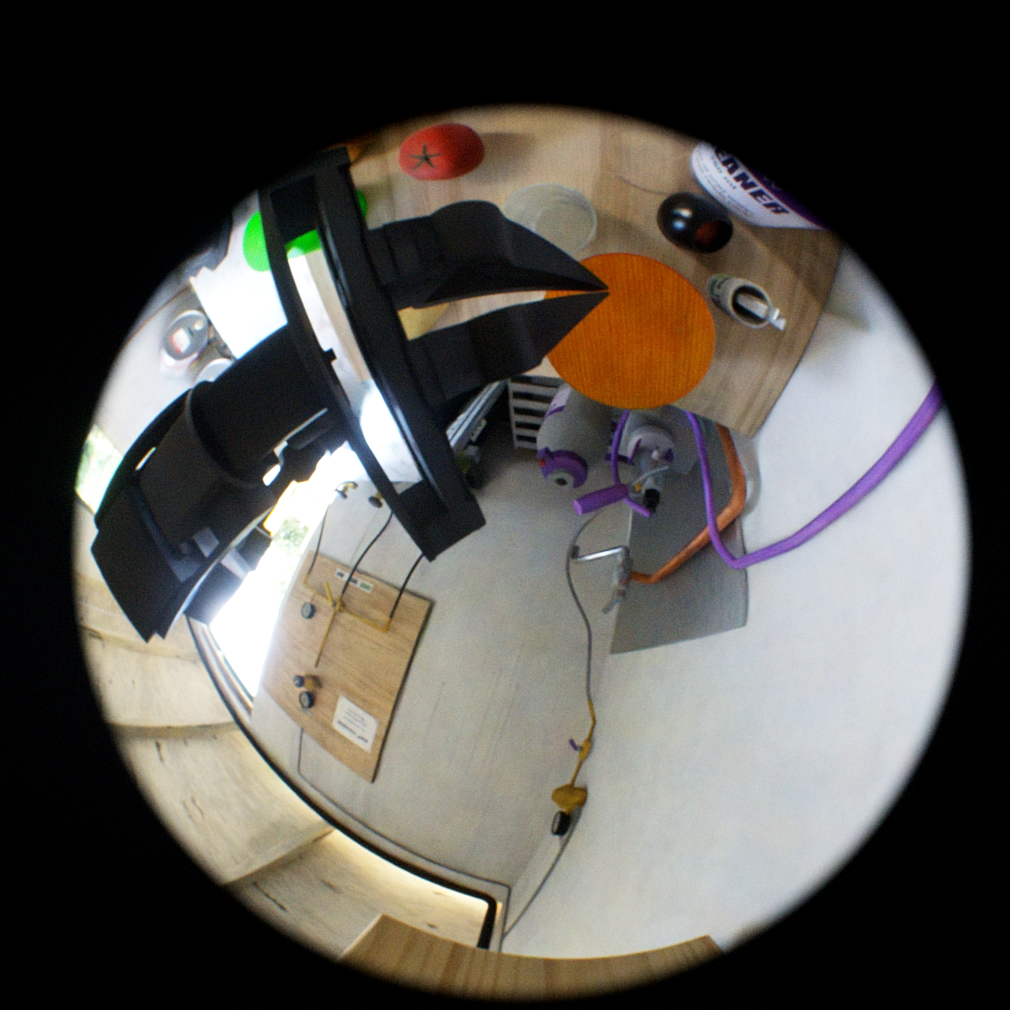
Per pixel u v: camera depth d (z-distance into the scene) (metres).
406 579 0.751
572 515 0.861
